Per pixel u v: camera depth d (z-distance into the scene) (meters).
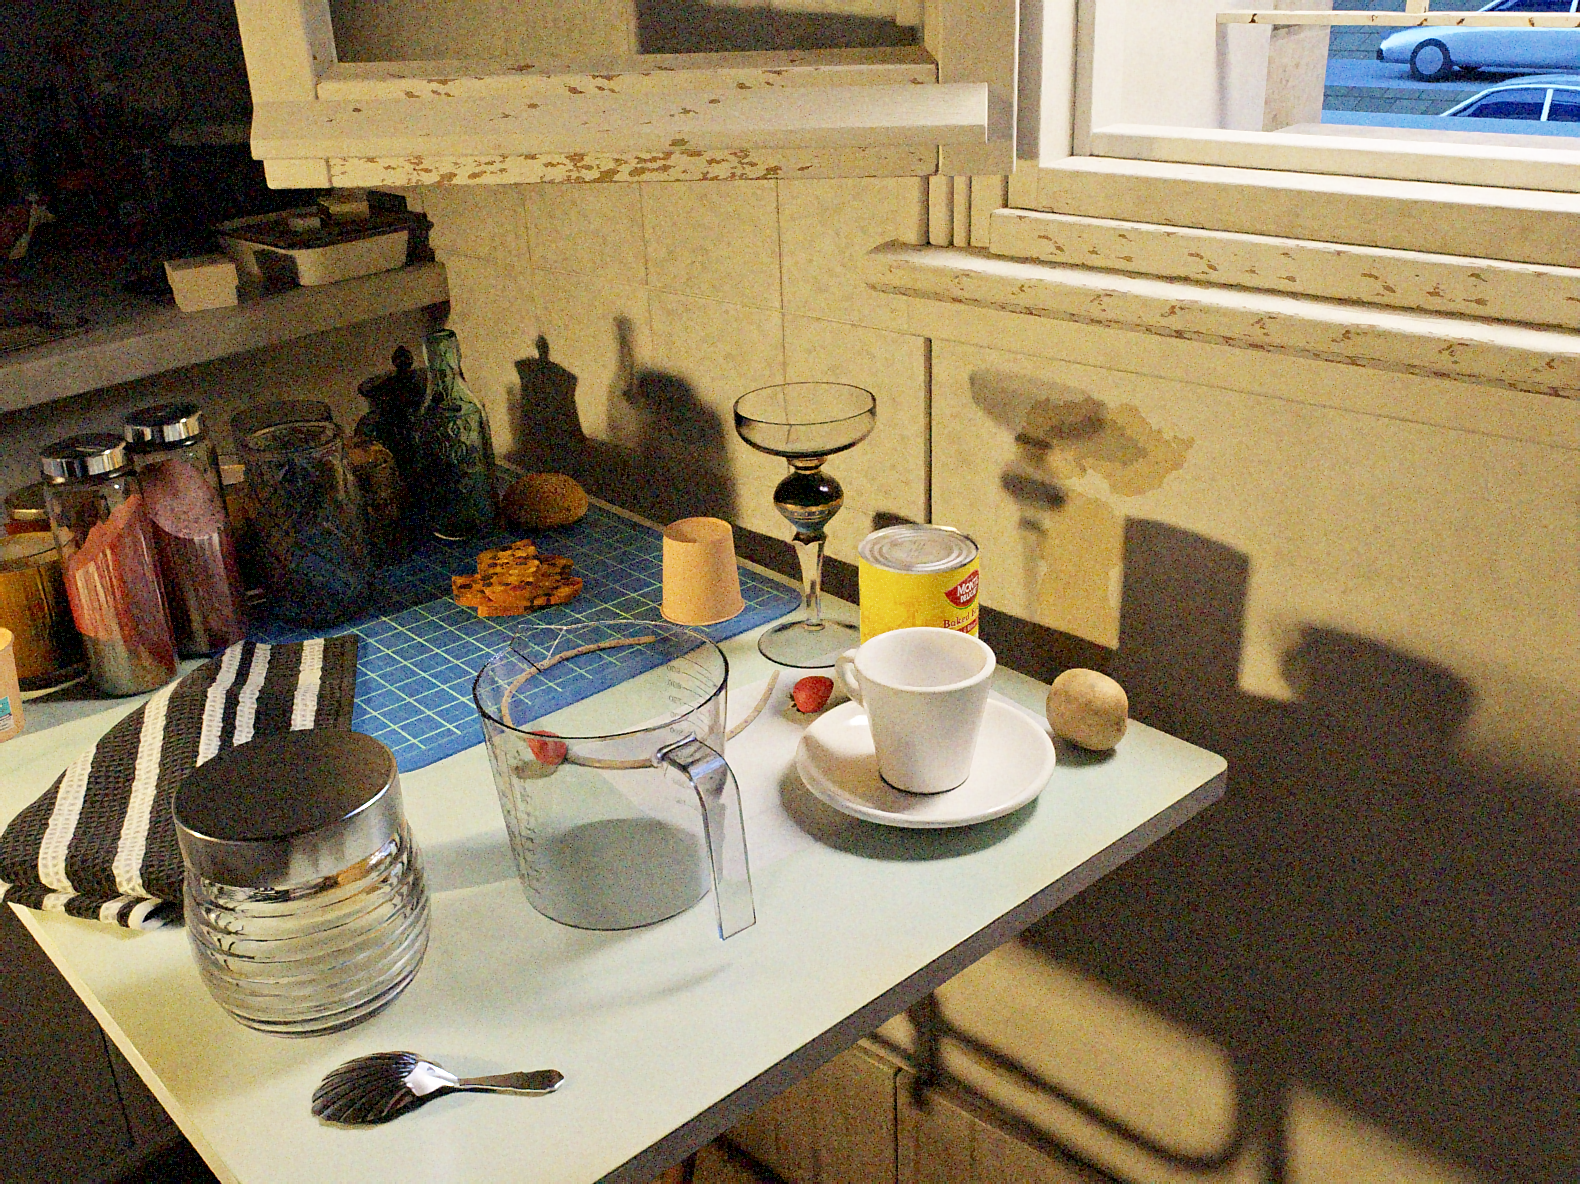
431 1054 0.702
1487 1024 1.018
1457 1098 1.053
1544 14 1.053
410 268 1.468
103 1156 1.456
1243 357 0.950
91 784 0.895
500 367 1.476
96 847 0.832
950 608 0.940
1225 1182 1.220
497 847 0.854
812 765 0.886
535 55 1.297
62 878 0.815
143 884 0.803
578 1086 0.679
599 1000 0.732
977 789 0.875
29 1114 1.387
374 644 1.093
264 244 1.401
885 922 0.778
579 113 0.969
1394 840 1.017
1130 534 1.073
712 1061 0.690
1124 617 1.100
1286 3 1.281
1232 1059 1.172
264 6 0.973
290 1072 0.695
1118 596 1.097
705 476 1.334
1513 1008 1.002
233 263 1.341
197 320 1.310
